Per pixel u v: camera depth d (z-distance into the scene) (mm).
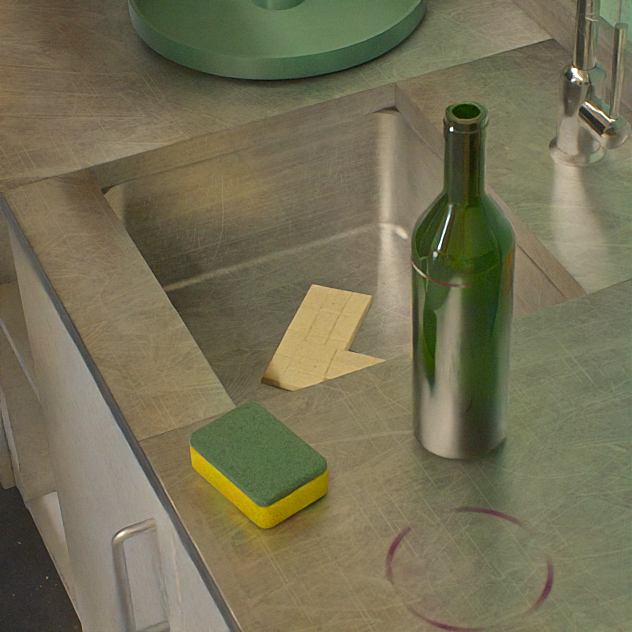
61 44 1863
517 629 1251
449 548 1311
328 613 1268
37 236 1614
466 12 1885
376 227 1887
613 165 1667
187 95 1782
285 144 1777
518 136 1708
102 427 1578
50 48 1858
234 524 1337
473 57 1817
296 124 1768
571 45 1806
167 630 1562
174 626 1541
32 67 1831
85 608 2040
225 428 1370
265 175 1790
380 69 1806
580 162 1664
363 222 1883
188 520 1341
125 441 1495
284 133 1769
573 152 1664
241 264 1845
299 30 1852
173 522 1369
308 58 1779
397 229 1882
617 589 1276
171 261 1805
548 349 1474
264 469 1335
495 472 1369
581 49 1604
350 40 1832
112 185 1719
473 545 1312
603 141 1606
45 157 1708
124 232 1615
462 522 1330
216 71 1798
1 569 2484
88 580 1949
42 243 1606
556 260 1565
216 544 1322
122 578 1498
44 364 1780
